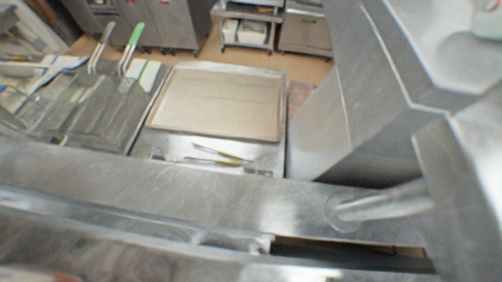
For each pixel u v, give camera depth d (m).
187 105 0.815
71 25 2.233
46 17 1.855
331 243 1.396
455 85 0.130
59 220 0.185
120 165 0.338
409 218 0.318
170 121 0.794
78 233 0.153
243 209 0.314
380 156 0.258
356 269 0.494
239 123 0.807
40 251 0.165
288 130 0.819
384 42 0.202
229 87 0.911
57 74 0.928
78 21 2.185
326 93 0.386
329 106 0.361
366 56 0.239
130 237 0.173
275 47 2.604
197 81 0.922
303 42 2.206
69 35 2.234
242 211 0.312
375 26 0.223
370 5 0.237
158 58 2.364
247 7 1.991
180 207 0.309
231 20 2.252
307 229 0.302
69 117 0.792
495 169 0.094
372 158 0.267
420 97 0.146
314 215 0.314
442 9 0.209
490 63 0.153
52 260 0.162
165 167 0.342
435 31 0.174
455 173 0.103
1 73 1.007
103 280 0.158
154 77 0.935
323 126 0.383
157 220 0.518
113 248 0.172
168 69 0.975
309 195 0.331
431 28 0.177
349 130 0.269
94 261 0.165
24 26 1.705
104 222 0.590
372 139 0.218
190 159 0.702
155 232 0.589
